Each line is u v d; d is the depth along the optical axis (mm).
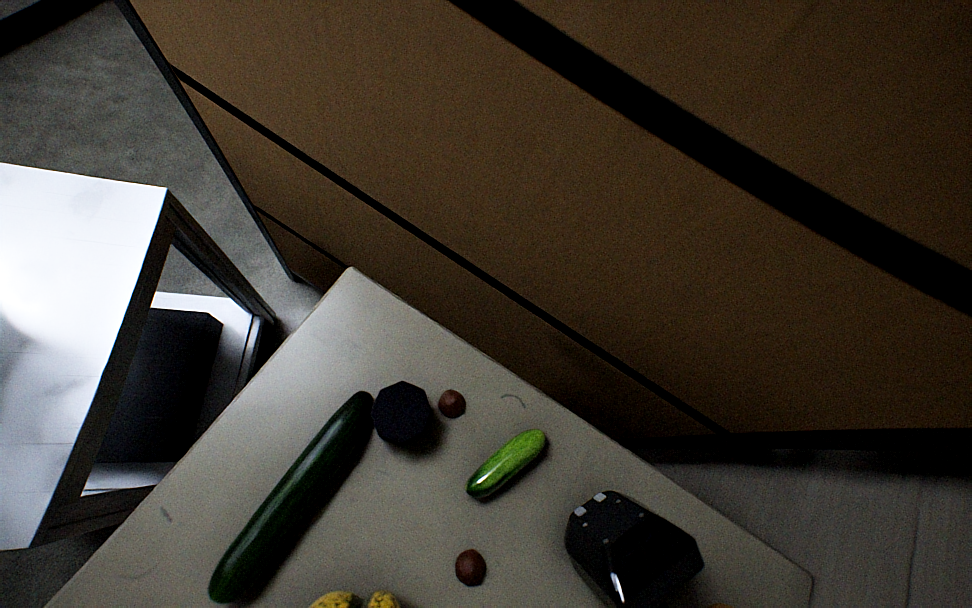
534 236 467
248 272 1357
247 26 450
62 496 572
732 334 421
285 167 685
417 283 783
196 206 1395
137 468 1025
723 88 253
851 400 410
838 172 258
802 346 385
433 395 493
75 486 589
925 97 216
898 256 280
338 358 487
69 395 589
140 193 688
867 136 238
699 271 377
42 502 552
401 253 710
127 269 650
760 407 499
